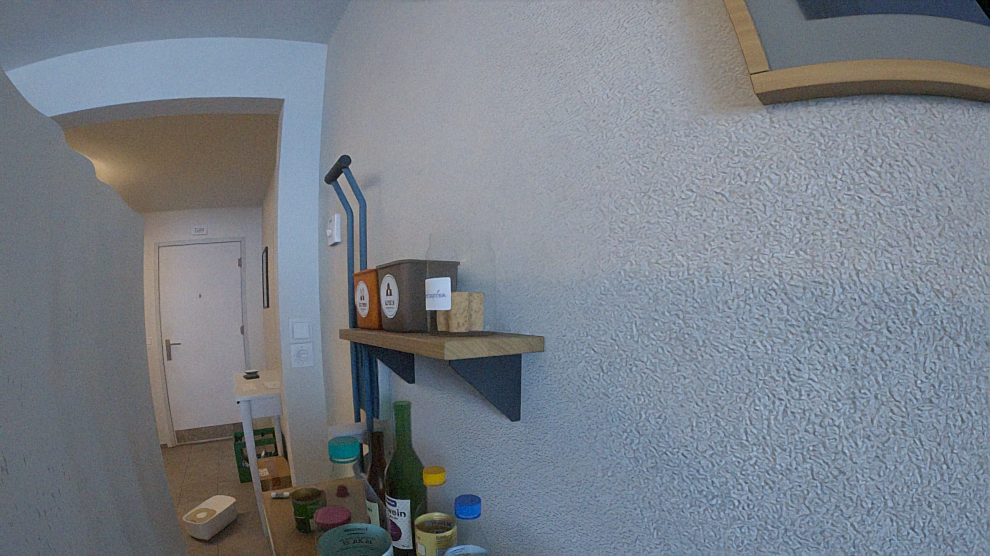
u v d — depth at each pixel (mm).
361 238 799
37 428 194
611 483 374
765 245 216
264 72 1112
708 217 252
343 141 1029
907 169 100
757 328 233
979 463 74
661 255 298
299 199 1296
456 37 491
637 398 340
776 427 225
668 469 314
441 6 509
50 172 184
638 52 258
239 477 2763
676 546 306
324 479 1513
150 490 500
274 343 2966
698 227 262
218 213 3374
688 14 199
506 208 466
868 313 154
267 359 3729
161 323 3278
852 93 113
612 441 370
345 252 1066
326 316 1319
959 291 86
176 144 1817
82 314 286
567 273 397
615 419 365
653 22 231
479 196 510
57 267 238
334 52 1107
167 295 3266
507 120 434
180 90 974
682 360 295
